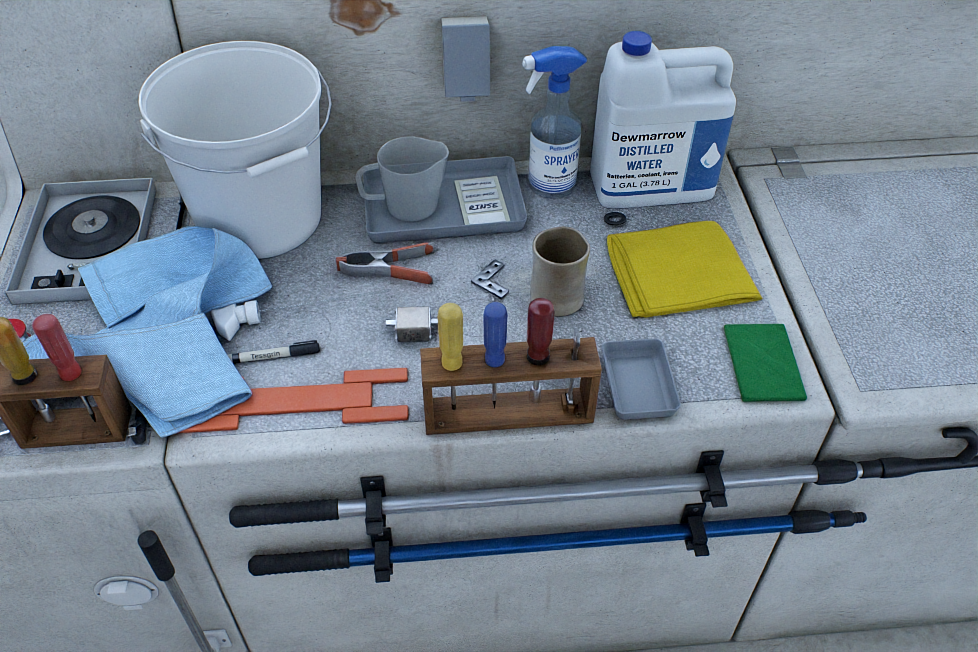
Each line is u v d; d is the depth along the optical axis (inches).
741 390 51.21
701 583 64.24
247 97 59.33
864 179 63.69
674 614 67.61
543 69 55.56
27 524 51.31
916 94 64.64
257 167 51.33
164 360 49.65
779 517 56.96
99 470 48.22
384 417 49.94
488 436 49.56
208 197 54.08
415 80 60.76
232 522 50.67
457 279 57.25
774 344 53.39
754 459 53.04
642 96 55.58
